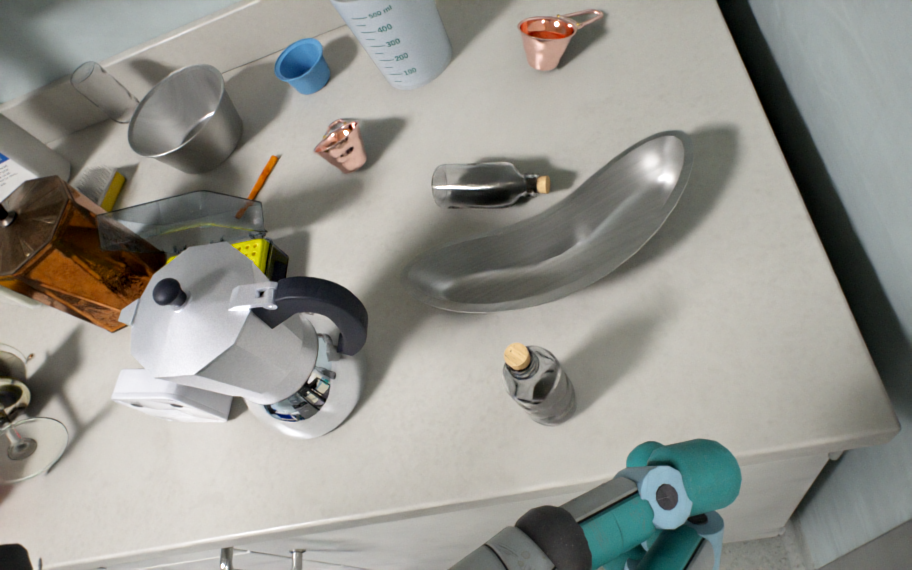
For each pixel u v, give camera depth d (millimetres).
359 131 618
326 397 493
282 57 722
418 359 524
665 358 453
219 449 556
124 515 561
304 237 631
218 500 533
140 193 759
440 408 498
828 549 889
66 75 808
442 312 536
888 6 350
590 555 193
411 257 573
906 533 519
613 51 595
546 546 189
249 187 694
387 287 568
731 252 470
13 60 782
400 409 510
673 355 452
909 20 332
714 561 220
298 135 703
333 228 623
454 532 737
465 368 505
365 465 499
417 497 473
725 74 540
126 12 739
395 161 633
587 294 496
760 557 1145
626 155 490
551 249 509
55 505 594
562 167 558
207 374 403
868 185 437
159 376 403
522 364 382
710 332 450
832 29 432
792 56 525
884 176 409
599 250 506
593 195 496
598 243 509
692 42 567
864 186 445
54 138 878
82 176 819
